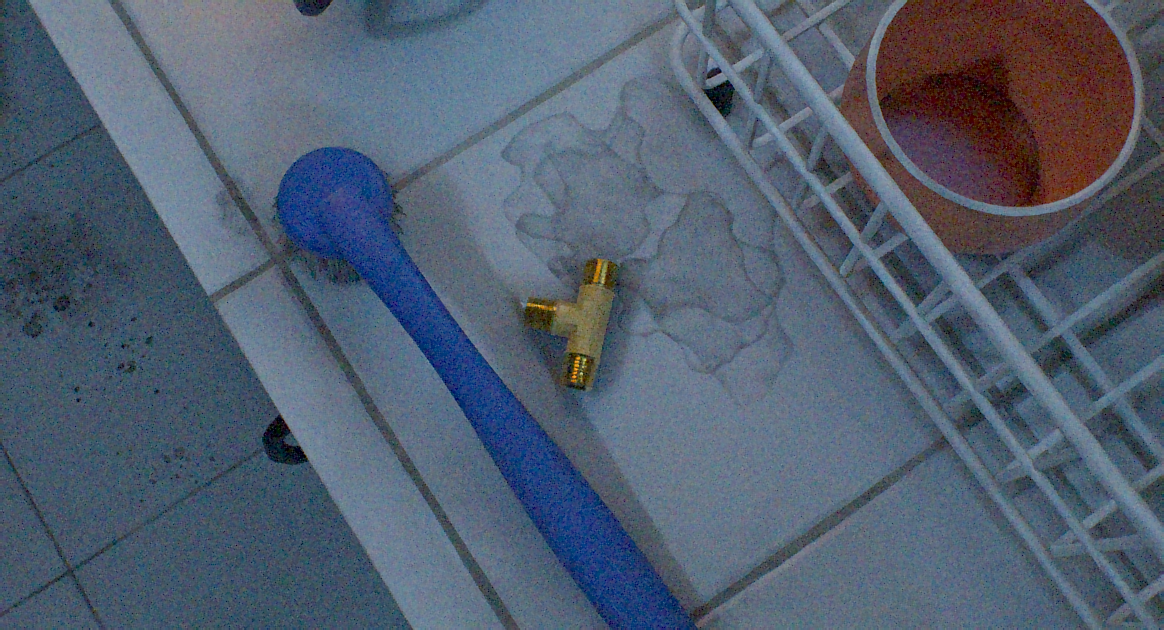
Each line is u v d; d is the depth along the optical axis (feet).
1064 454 1.254
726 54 1.751
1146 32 1.765
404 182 1.698
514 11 1.767
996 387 1.627
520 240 1.677
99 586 4.172
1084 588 1.560
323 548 4.210
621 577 1.502
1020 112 1.645
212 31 1.756
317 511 4.242
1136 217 1.691
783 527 1.578
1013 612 1.552
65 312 4.422
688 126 1.722
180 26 1.757
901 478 1.595
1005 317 1.653
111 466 4.278
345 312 1.649
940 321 1.651
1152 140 1.654
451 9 1.767
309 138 1.714
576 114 1.726
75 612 4.149
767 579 1.561
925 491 1.591
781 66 1.304
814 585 1.559
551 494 1.510
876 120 1.406
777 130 1.455
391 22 1.761
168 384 4.355
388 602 4.164
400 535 1.572
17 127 4.607
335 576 4.186
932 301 1.331
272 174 1.699
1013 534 1.577
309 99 1.729
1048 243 1.680
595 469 1.596
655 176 1.702
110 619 4.144
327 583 4.179
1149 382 1.631
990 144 1.633
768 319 1.650
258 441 4.304
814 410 1.618
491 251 1.672
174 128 1.716
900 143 1.633
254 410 4.333
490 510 1.581
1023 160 1.627
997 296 1.660
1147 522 1.176
